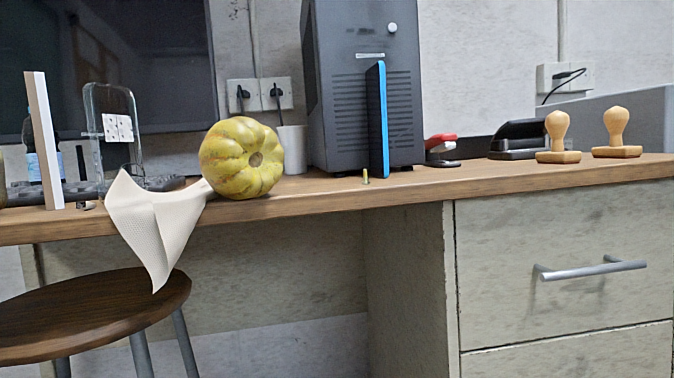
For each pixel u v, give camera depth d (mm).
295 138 767
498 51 1101
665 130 673
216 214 416
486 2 1081
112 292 595
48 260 928
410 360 690
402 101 601
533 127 705
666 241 540
